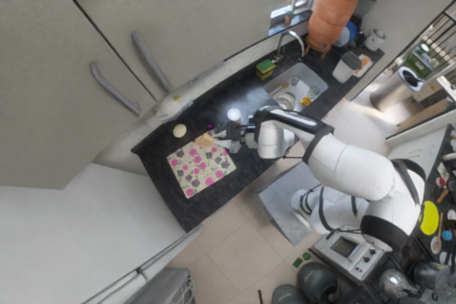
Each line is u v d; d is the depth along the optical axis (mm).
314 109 1010
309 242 1541
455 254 531
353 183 266
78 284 259
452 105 1014
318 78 1136
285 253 1518
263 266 1483
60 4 103
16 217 220
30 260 200
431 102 1752
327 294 1012
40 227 262
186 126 990
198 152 938
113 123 296
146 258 560
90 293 268
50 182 251
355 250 913
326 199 551
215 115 1007
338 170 291
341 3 644
